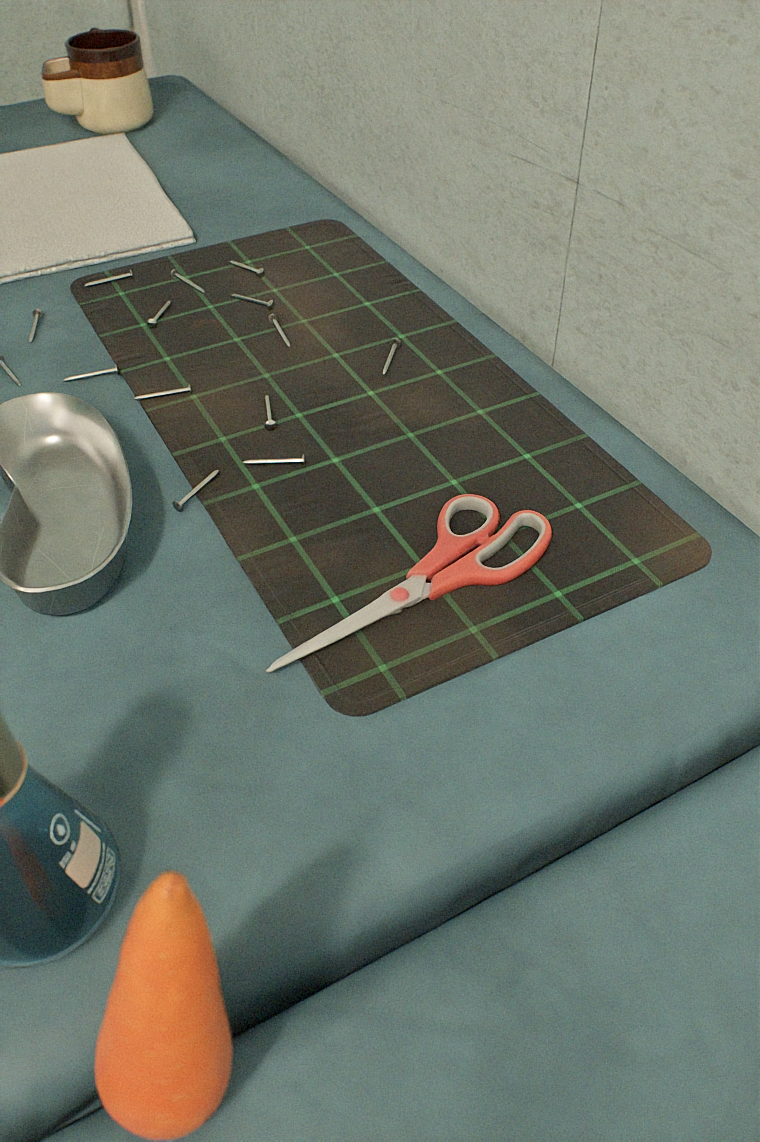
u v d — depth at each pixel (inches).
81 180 40.89
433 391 29.99
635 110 25.57
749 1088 15.82
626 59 25.18
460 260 35.98
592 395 31.80
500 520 25.74
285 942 17.88
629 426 30.66
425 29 32.63
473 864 19.31
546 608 23.47
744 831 19.28
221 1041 14.08
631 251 27.71
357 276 35.22
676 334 27.30
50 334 32.64
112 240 36.66
